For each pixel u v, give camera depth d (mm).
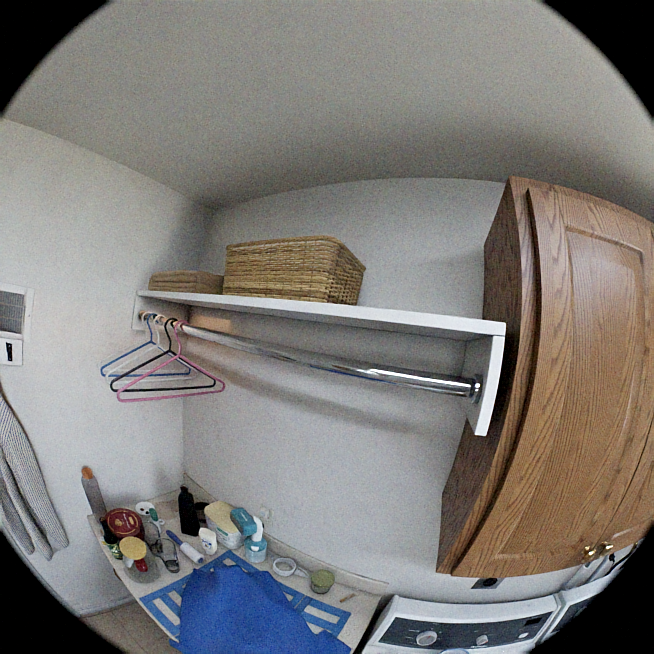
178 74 268
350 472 643
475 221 559
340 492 647
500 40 112
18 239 261
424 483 544
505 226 328
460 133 406
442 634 194
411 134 466
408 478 567
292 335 755
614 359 157
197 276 620
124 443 716
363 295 689
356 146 561
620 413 134
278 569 586
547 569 114
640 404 109
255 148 602
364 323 460
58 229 415
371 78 317
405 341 604
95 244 577
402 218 658
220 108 417
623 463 103
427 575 456
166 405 947
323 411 705
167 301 911
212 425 921
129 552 330
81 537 332
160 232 839
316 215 791
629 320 143
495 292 413
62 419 458
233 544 666
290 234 831
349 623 348
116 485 627
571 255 210
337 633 298
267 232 883
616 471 111
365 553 571
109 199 581
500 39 110
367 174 689
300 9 152
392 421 612
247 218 948
